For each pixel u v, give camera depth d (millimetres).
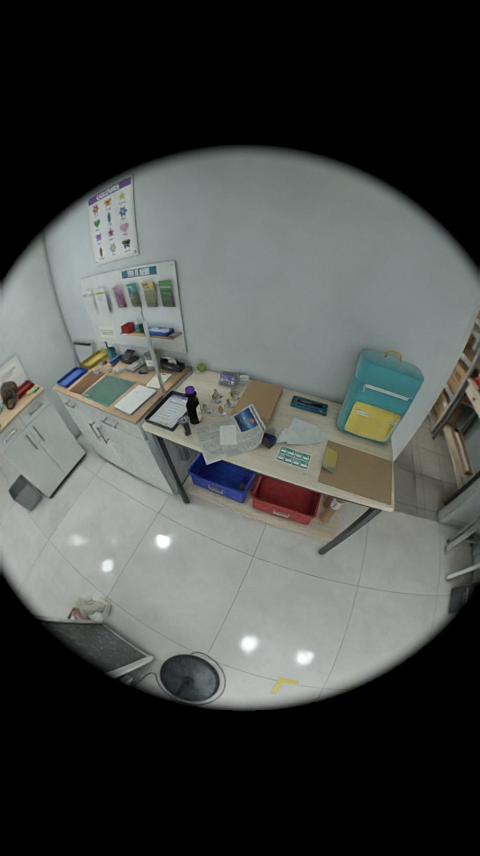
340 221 551
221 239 763
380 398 783
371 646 848
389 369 691
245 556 1393
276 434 977
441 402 2154
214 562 1359
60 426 1540
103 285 1117
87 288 1171
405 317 701
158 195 637
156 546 1413
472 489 1110
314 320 894
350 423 903
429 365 775
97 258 976
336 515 1395
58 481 1603
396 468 1869
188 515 1600
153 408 1138
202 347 1237
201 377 1283
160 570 1291
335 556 1364
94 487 1712
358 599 1119
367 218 497
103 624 919
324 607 1113
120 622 979
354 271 674
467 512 1203
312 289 800
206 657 885
